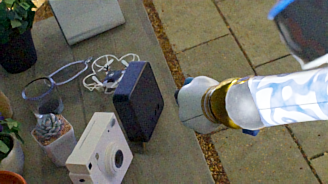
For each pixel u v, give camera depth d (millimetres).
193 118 973
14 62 1532
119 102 1168
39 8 3721
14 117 1426
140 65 1220
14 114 1434
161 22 3232
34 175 1258
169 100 1320
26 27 1476
